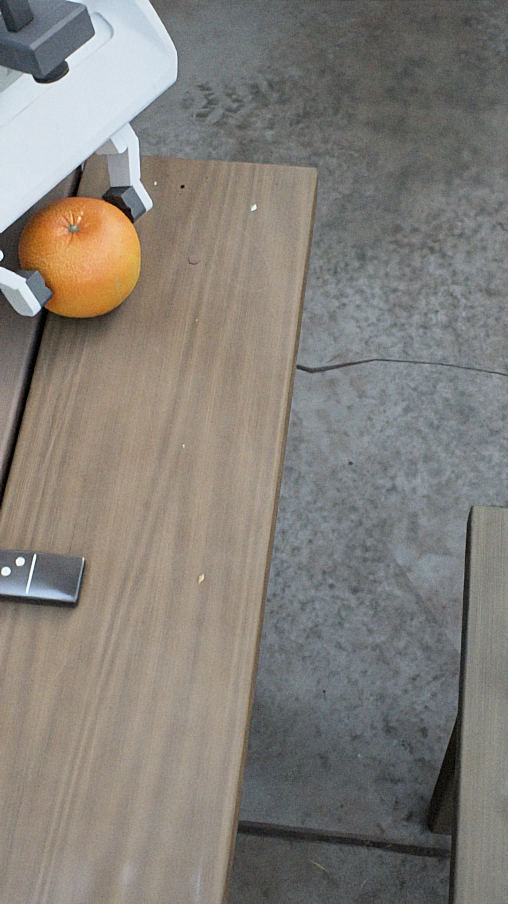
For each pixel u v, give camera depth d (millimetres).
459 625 1396
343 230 1664
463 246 1646
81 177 756
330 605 1413
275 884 1272
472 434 1511
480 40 1822
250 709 611
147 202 702
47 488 655
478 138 1733
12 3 556
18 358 695
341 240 1657
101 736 592
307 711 1356
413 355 1568
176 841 567
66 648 613
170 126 1762
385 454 1503
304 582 1428
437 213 1673
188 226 735
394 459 1499
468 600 941
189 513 646
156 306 708
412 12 1854
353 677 1373
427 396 1539
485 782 876
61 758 587
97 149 697
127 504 649
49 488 655
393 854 1282
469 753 886
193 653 610
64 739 591
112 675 606
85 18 570
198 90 1793
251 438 666
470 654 921
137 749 588
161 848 566
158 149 1743
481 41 1821
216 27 1852
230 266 720
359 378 1555
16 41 559
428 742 1336
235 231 732
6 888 560
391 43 1824
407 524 1458
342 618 1406
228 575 629
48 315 708
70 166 659
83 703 600
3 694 603
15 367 693
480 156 1718
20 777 584
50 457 664
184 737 590
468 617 935
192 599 623
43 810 576
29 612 623
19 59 564
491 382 1546
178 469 658
